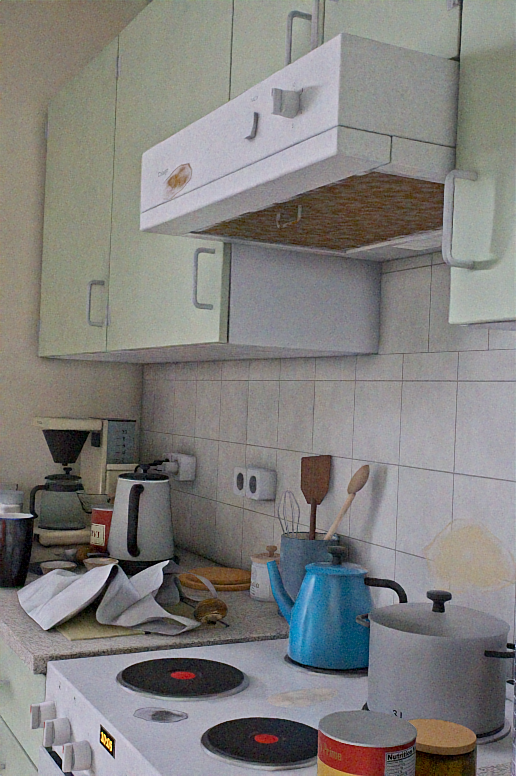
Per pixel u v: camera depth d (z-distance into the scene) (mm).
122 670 1400
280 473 2042
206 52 1681
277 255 1634
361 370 1779
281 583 1544
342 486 1821
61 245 2476
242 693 1328
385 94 1014
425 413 1601
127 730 1166
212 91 1650
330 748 871
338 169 1056
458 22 1059
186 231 1493
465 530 1498
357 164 1030
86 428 2474
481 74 1019
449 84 1054
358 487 1714
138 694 1301
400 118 1024
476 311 1010
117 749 1154
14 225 2643
